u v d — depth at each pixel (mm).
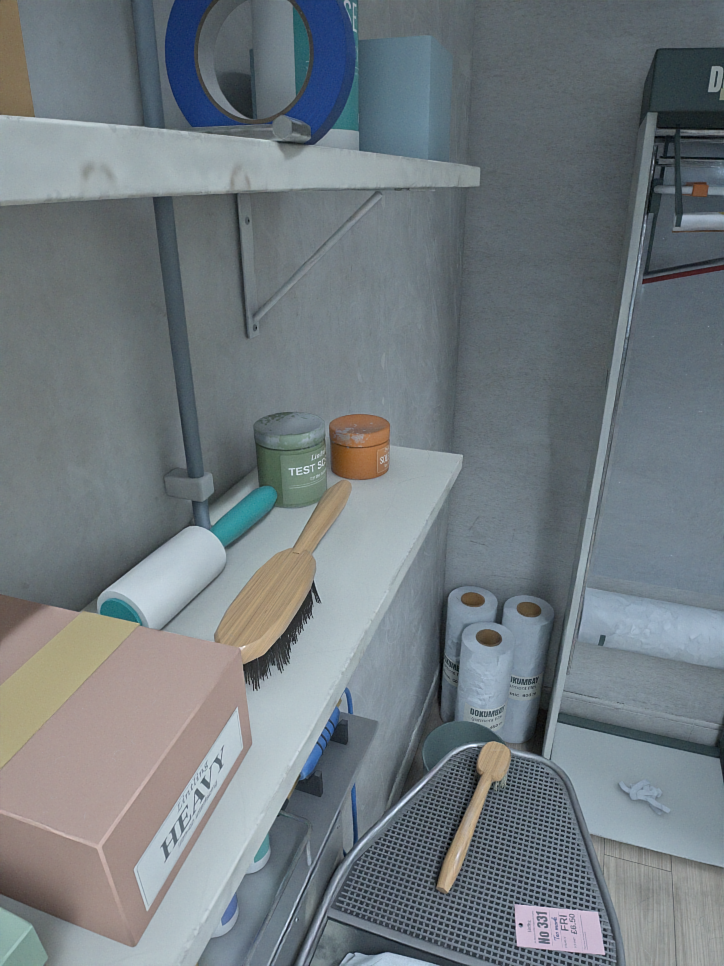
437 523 1889
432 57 514
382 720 1576
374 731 911
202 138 201
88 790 259
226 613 433
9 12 148
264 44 462
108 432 502
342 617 486
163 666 329
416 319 1338
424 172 446
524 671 1958
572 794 881
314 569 491
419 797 882
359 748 882
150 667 328
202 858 309
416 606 1770
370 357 1089
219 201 598
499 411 1851
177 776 290
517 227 1628
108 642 345
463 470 1968
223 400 660
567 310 1671
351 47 387
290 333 785
